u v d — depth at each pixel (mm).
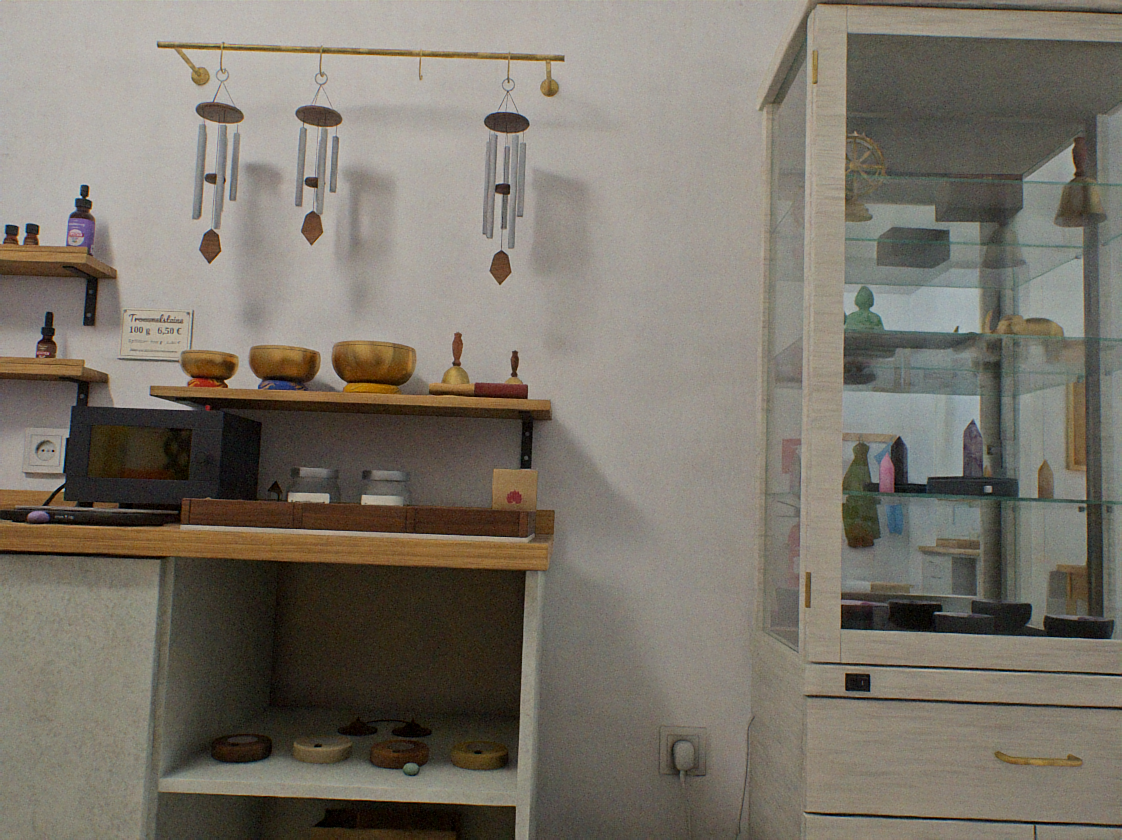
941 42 1556
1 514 1326
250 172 1858
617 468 1800
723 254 1837
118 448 1721
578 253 1839
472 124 1864
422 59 1877
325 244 1843
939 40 1454
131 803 1252
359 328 1828
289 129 1865
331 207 1850
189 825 1385
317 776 1307
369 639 1753
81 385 1815
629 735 1755
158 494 1558
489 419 1810
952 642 1358
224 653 1503
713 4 1884
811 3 1454
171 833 1321
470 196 1851
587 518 1792
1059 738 1348
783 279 1671
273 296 1835
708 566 1782
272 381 1683
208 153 1862
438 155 1859
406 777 1319
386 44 1880
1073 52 1573
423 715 1713
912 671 1352
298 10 1888
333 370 1821
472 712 1740
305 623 1756
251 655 1634
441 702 1742
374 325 1828
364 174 1856
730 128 1860
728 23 1880
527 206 1848
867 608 1561
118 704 1263
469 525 1295
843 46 1440
